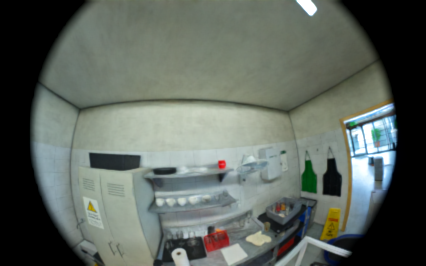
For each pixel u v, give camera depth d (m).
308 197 1.198
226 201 0.826
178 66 0.732
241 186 1.166
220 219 0.971
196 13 0.315
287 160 1.513
